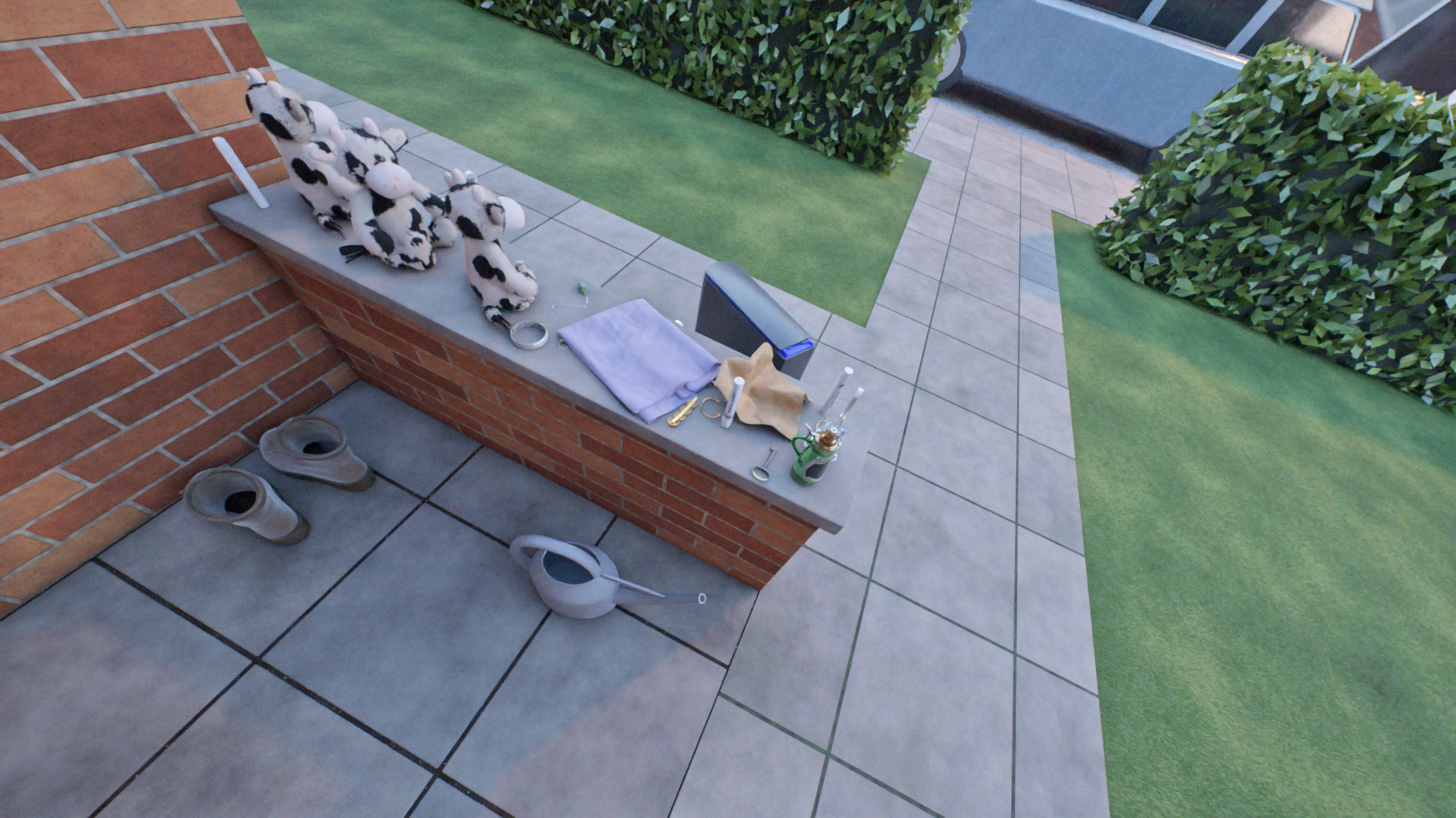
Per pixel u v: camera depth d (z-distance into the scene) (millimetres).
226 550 1009
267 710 868
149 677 861
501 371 908
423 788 849
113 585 932
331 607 986
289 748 843
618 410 777
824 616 1197
